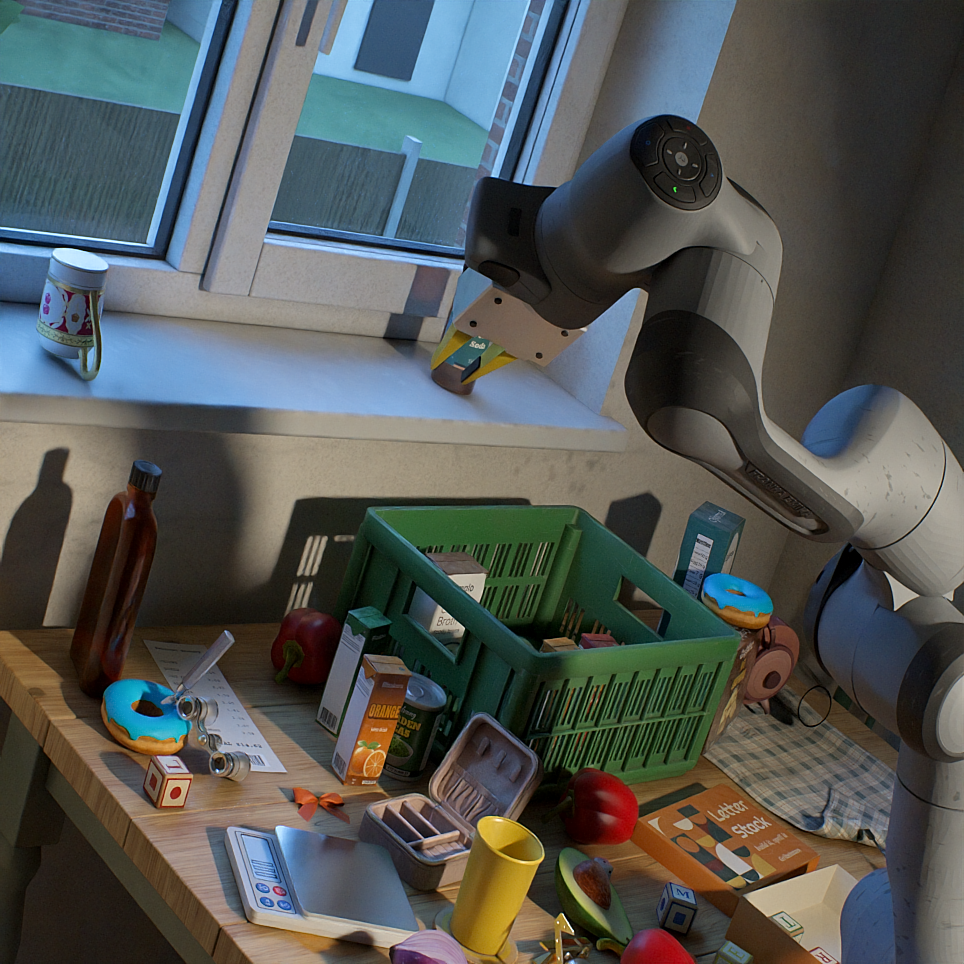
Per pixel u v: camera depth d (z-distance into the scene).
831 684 3.189
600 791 2.277
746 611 2.657
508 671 2.256
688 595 2.576
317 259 2.560
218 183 2.435
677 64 2.725
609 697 2.361
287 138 2.449
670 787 2.529
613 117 2.800
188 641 2.362
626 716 2.418
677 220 1.508
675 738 2.507
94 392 2.173
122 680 2.141
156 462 2.310
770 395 3.066
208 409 2.275
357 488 2.547
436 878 2.098
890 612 1.777
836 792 2.699
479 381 2.729
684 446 1.550
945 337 3.059
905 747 1.879
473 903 2.004
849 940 2.014
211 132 2.410
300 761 2.226
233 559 2.452
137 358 2.309
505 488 2.738
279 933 1.925
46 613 2.287
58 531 2.252
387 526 2.385
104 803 2.025
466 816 2.189
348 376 2.540
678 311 1.533
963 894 1.873
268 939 1.909
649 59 2.758
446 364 2.737
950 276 3.054
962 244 3.040
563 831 2.323
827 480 1.620
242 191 2.436
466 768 2.216
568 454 2.799
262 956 1.881
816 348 3.099
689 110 2.710
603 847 2.327
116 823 2.011
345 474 2.523
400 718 2.257
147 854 1.975
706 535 2.753
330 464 2.499
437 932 1.915
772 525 3.211
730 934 2.245
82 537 2.279
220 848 2.012
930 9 2.955
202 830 2.027
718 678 2.518
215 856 1.996
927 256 3.082
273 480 2.445
